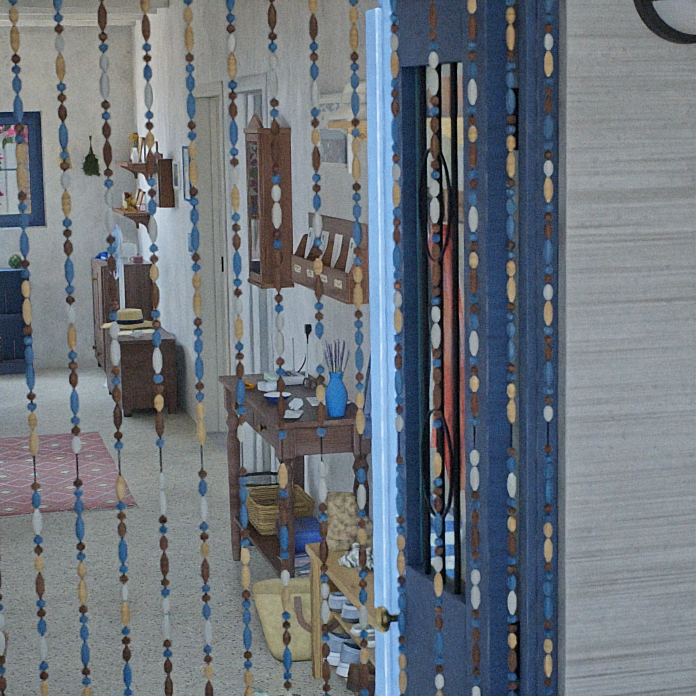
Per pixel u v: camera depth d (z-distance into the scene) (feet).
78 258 40.350
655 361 7.456
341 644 17.039
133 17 36.896
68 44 39.586
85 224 40.281
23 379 38.722
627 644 7.617
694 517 7.618
